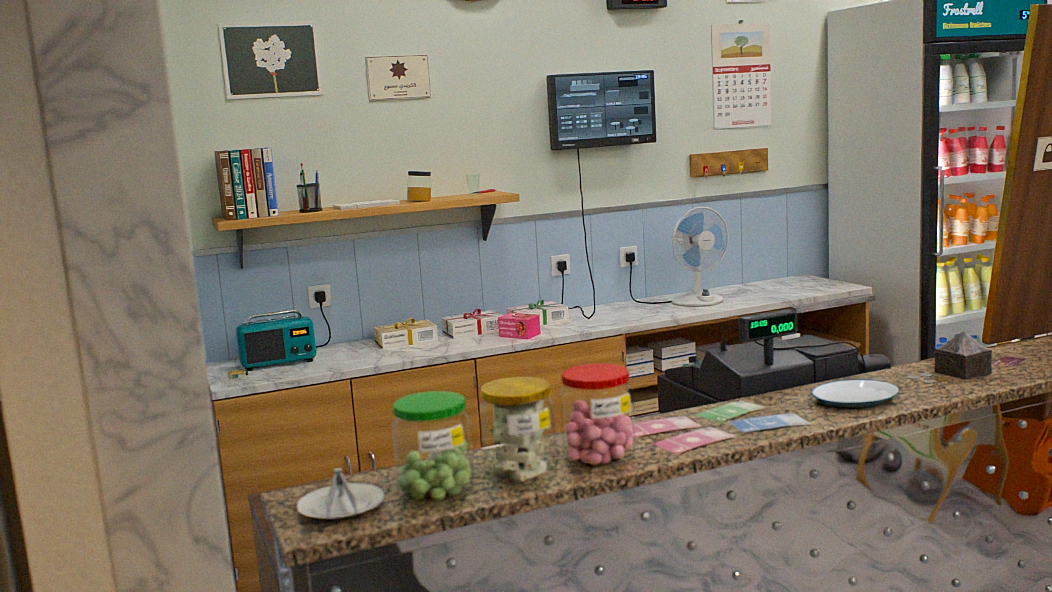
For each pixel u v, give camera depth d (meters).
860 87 4.167
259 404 3.161
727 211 4.279
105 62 1.214
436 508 1.667
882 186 4.122
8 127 1.188
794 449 1.911
